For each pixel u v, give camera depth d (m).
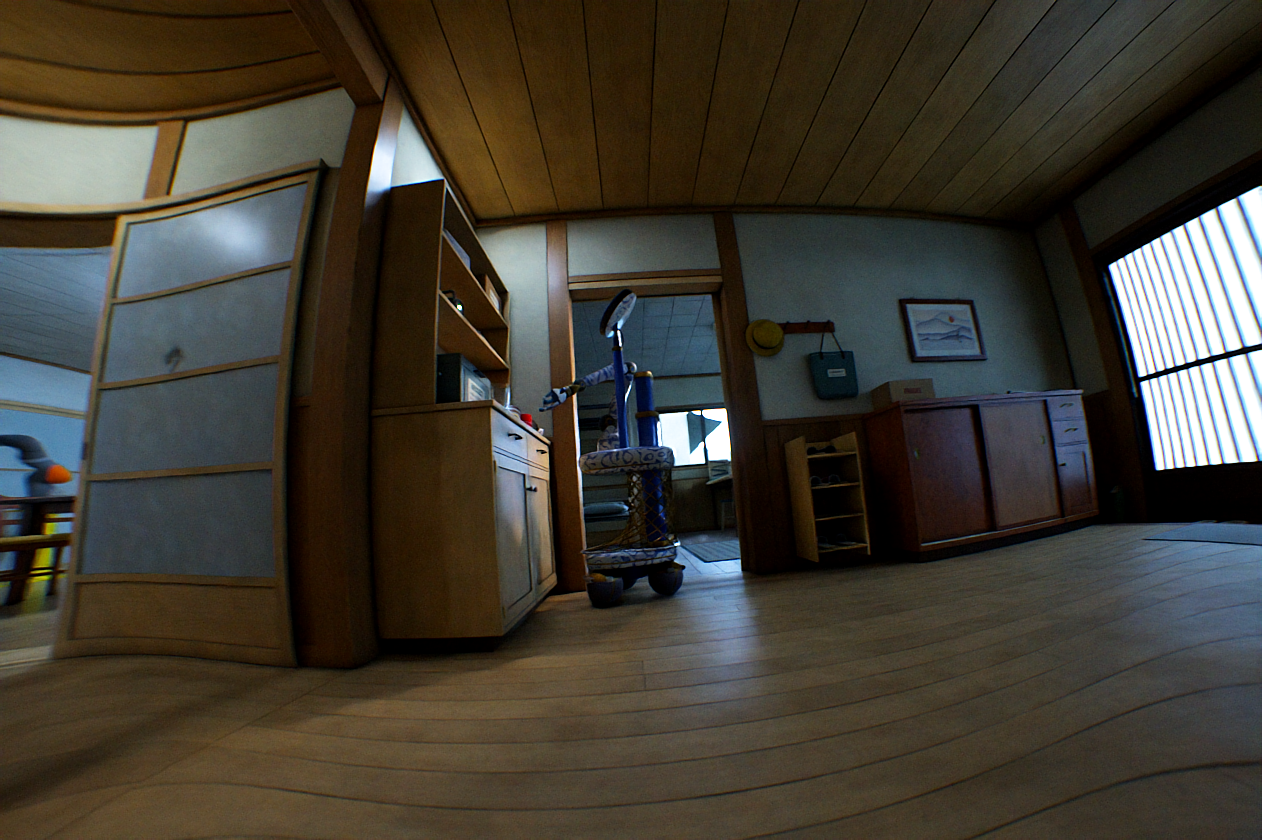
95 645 1.089
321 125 1.466
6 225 1.347
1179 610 0.813
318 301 1.355
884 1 1.368
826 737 0.708
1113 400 2.426
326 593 1.209
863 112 1.985
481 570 1.394
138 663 1.020
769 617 1.549
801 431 2.591
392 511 1.405
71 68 1.283
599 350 5.288
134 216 1.329
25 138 1.394
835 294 2.744
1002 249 2.899
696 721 0.833
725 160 2.346
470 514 1.419
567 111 1.917
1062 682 0.676
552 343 2.584
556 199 2.572
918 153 2.267
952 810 0.444
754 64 1.715
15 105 1.382
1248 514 1.709
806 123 2.076
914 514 2.152
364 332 1.425
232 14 1.164
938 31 1.473
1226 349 1.757
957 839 0.391
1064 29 1.409
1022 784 0.448
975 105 1.859
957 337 2.741
